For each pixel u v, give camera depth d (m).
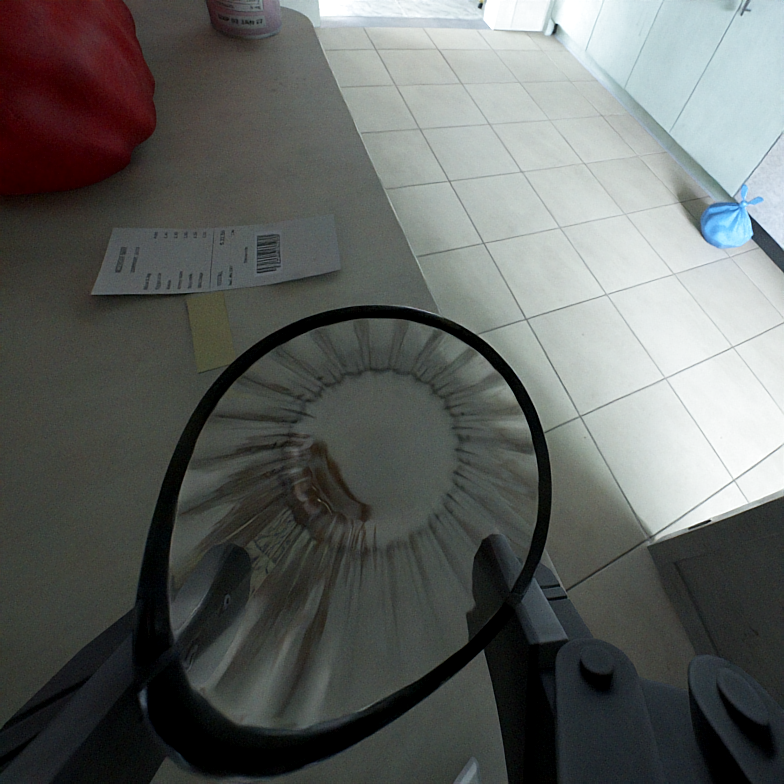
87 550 0.200
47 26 0.261
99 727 0.060
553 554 0.899
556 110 2.023
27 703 0.070
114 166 0.300
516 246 1.424
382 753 0.182
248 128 0.392
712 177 1.854
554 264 1.414
